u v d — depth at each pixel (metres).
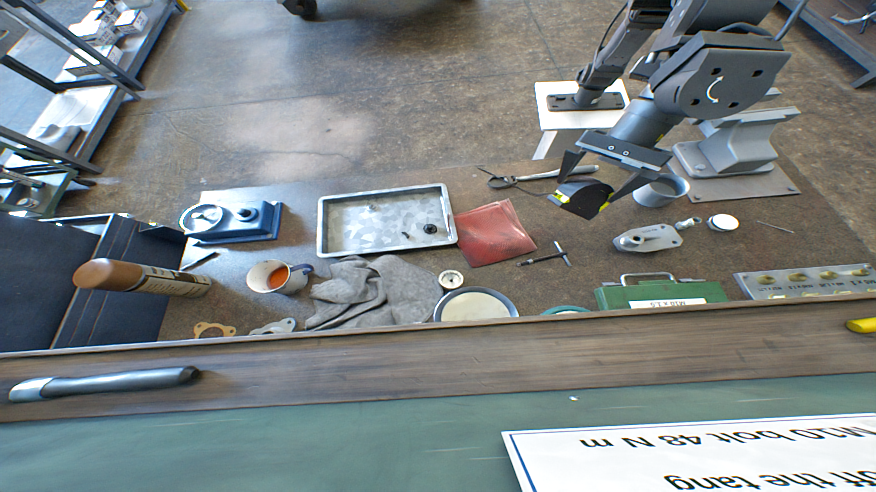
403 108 2.083
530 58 2.216
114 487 0.158
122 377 0.308
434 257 0.634
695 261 0.583
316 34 2.614
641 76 0.379
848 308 0.303
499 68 2.193
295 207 0.726
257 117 2.170
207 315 0.618
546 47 2.259
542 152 0.991
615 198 0.418
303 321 0.595
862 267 0.541
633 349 0.303
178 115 2.258
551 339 0.313
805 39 2.059
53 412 0.322
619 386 0.289
